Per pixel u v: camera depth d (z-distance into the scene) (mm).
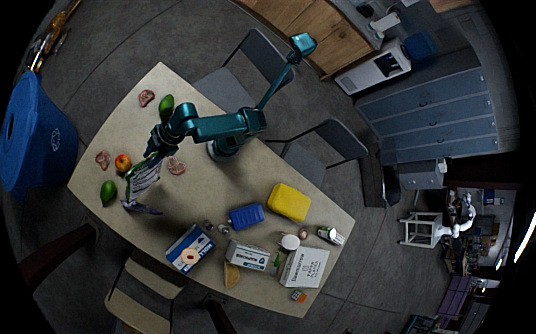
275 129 1948
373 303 2554
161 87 828
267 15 1775
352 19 1358
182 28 1567
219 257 898
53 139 683
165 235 796
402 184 2986
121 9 1220
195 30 1629
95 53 1147
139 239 737
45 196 881
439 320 5384
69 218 1015
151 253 754
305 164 1508
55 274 784
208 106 932
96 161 661
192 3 1609
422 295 3704
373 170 2285
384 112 2261
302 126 2096
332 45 1762
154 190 793
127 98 748
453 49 1285
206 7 1684
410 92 1786
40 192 846
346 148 1324
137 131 771
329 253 1199
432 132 1990
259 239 998
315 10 1488
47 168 670
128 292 1187
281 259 1045
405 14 1372
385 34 1757
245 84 1840
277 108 1977
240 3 1803
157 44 1456
